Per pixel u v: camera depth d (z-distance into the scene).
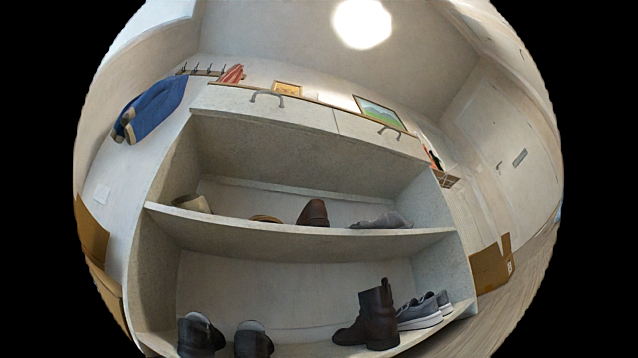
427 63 1.735
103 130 0.420
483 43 0.998
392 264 0.684
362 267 0.637
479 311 0.305
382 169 0.695
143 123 0.567
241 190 0.667
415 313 0.342
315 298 0.513
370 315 0.305
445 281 0.493
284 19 1.341
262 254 0.447
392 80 1.981
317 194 0.754
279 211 0.672
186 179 0.465
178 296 0.351
